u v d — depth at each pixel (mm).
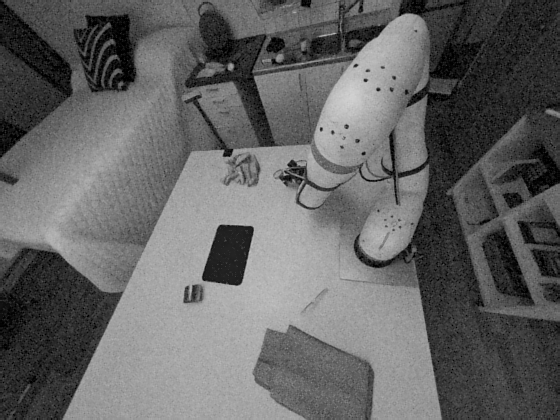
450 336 1147
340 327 661
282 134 1891
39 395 1494
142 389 700
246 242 894
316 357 613
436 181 1630
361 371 569
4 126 1947
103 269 1060
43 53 2535
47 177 1082
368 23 1379
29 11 1776
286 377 600
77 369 1526
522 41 1062
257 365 646
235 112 1709
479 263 1221
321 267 770
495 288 1145
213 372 678
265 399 613
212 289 823
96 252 1002
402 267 694
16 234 953
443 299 1238
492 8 2099
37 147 1331
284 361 629
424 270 1338
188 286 786
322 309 699
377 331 634
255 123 1901
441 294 1253
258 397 619
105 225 1063
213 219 1002
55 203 937
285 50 1457
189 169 1237
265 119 2167
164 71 1482
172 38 1526
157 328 794
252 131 1876
